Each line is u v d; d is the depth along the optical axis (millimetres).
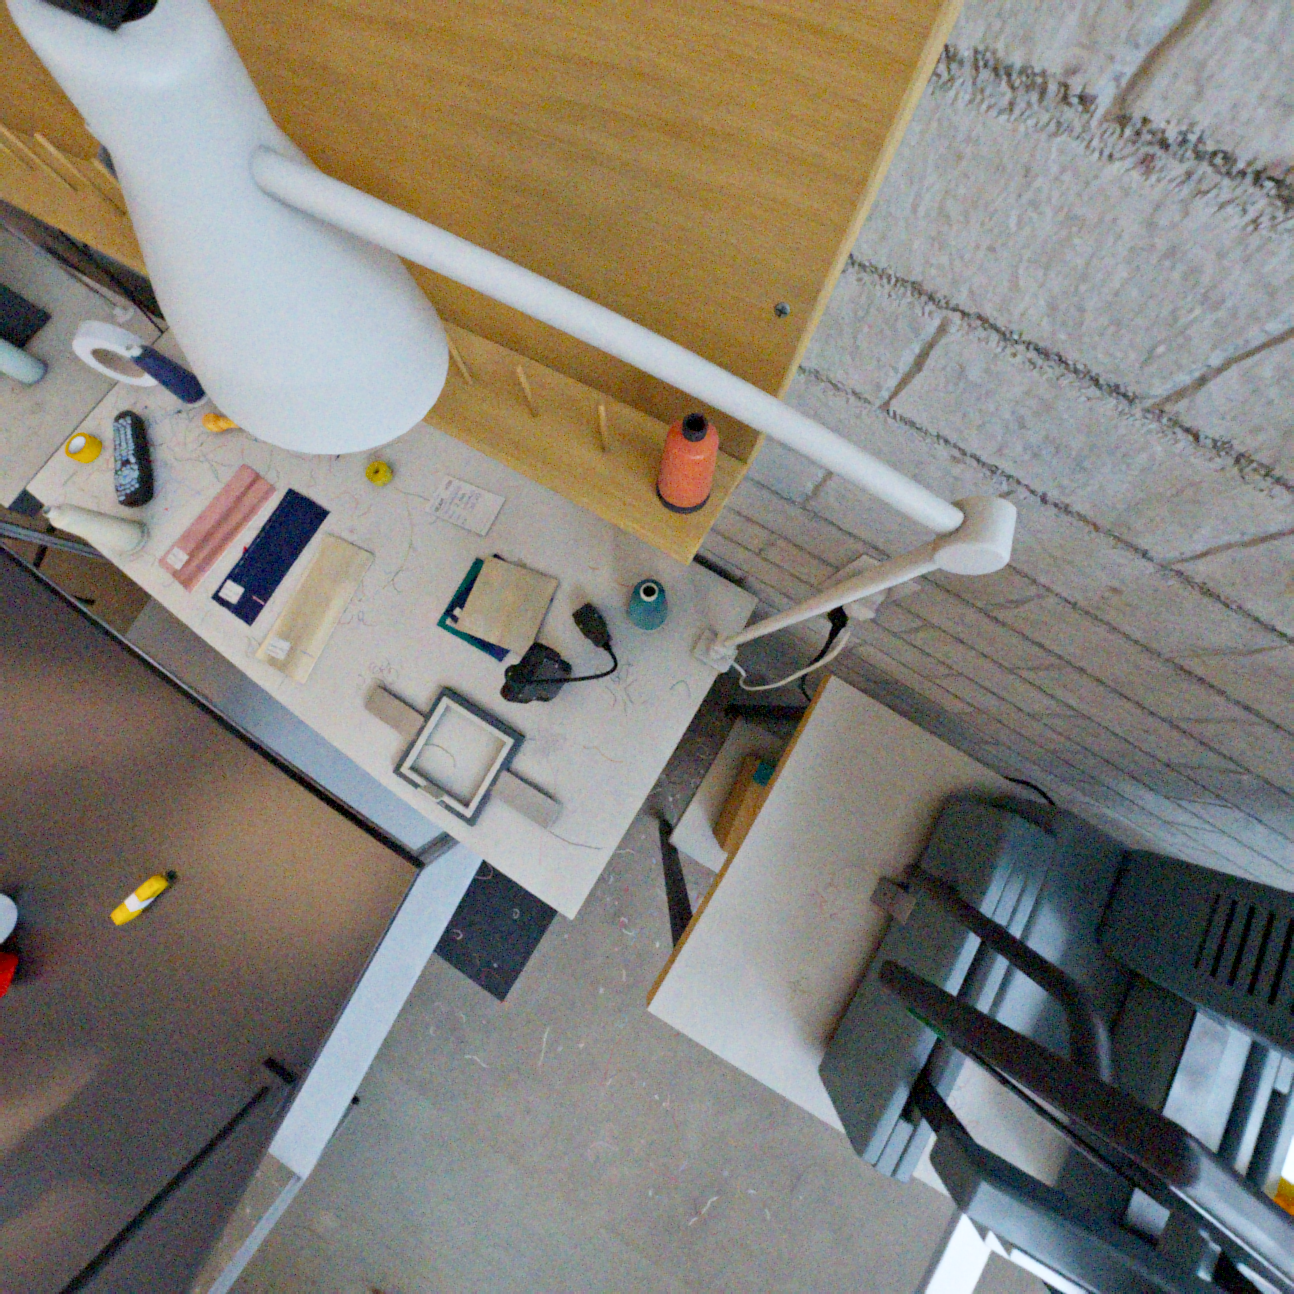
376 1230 1042
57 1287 464
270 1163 1080
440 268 111
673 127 136
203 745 618
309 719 562
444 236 106
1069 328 154
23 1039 531
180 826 593
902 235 160
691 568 593
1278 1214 125
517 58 139
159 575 614
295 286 124
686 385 123
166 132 84
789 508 386
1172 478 177
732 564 578
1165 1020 345
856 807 541
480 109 163
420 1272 1018
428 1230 1041
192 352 137
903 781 546
